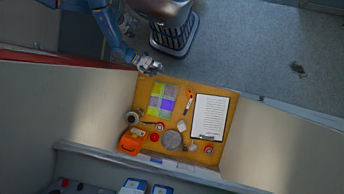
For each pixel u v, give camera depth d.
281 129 0.540
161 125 1.029
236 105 1.009
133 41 1.858
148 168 0.412
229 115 1.020
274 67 1.796
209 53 1.822
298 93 1.819
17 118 0.308
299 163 0.438
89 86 0.518
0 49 0.411
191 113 1.034
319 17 1.698
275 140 0.557
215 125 1.030
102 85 0.601
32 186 0.386
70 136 0.482
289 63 1.780
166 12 0.734
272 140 0.574
